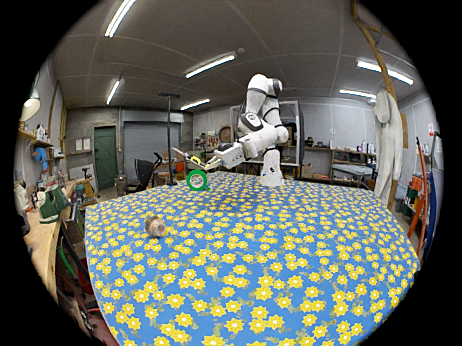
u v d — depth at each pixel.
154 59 1.558
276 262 0.281
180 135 5.728
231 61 1.995
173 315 0.135
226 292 0.205
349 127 2.882
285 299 0.170
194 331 0.109
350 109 2.715
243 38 1.299
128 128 3.715
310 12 0.497
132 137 3.893
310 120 3.573
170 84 2.758
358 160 2.748
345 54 0.979
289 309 0.144
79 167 2.351
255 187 0.887
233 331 0.114
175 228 0.438
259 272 0.256
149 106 4.178
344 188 0.744
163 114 4.544
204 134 5.839
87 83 1.262
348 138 2.976
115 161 3.616
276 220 0.482
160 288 0.194
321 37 0.873
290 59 1.704
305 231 0.389
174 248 0.336
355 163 2.752
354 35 0.475
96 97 2.025
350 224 0.359
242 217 0.522
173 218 0.505
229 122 5.161
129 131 3.762
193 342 0.084
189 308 0.159
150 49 1.249
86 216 0.390
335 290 0.146
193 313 0.149
